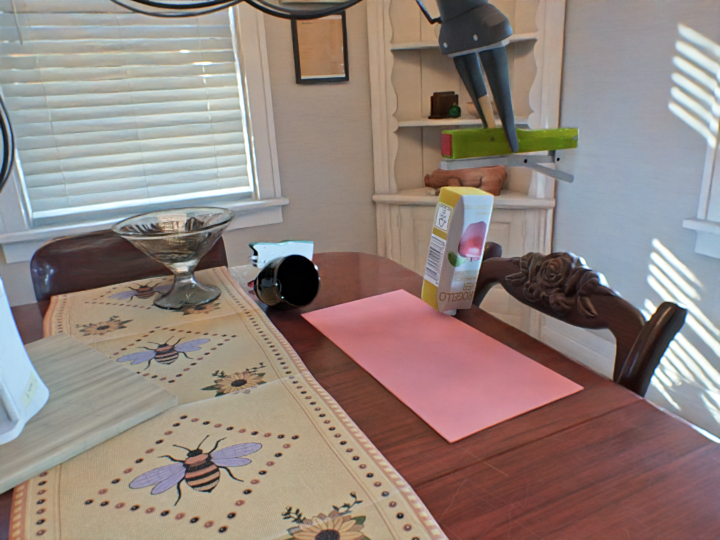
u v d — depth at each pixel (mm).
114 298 1048
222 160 2262
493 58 590
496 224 2405
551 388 671
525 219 2342
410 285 1039
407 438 595
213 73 2145
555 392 663
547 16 2063
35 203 2024
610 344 2119
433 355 767
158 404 658
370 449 577
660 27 1720
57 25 1892
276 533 476
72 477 559
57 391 698
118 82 2033
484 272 977
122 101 2042
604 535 458
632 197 1925
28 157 1969
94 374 735
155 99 2087
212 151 2233
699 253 1737
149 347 838
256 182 2314
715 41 1578
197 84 2136
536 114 2196
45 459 567
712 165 1626
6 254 1984
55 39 1901
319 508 502
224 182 2289
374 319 893
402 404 658
